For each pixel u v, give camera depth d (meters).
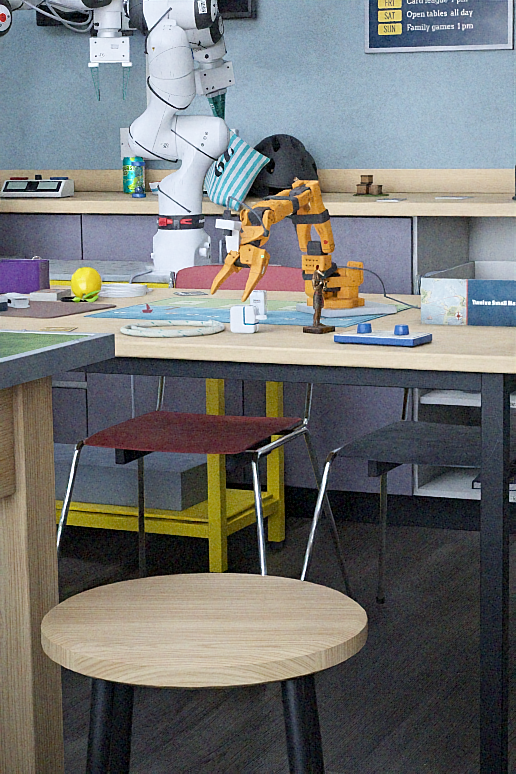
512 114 5.210
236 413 5.114
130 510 4.595
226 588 1.867
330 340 3.146
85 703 3.562
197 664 1.626
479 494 4.884
